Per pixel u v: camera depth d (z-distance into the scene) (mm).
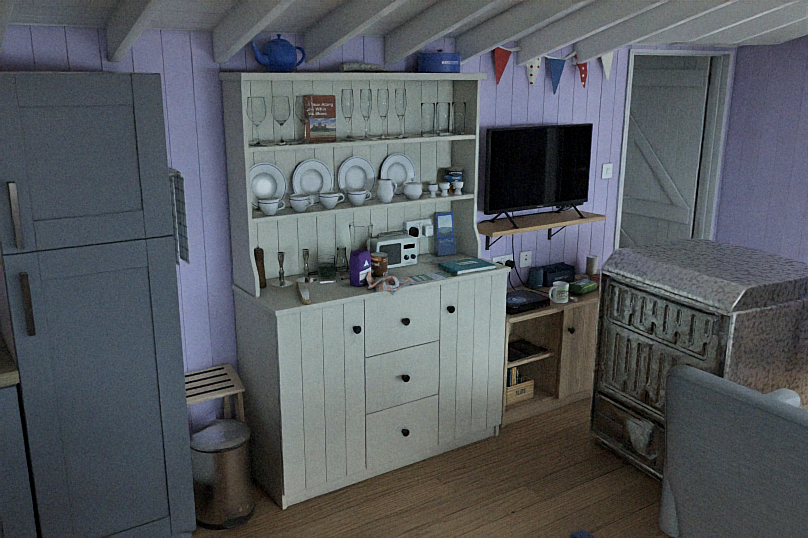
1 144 2109
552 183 3981
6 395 2260
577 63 4043
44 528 2412
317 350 3023
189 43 2916
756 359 2981
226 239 3176
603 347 3551
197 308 3171
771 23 3955
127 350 2444
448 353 3426
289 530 2984
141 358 2476
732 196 5041
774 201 4804
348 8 2849
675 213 5277
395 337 3233
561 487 3299
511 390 3885
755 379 3008
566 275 4254
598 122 4293
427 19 3110
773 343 3008
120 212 2332
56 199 2226
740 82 4881
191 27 2890
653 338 3267
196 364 3224
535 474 3404
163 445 2584
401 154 3531
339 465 3213
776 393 2828
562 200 4052
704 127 5140
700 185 5128
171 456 2605
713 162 5023
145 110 2306
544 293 4073
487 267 3464
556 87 4000
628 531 2989
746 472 2256
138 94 2284
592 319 4028
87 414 2416
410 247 3509
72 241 2270
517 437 3744
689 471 2438
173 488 2636
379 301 3143
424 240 3738
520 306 3725
